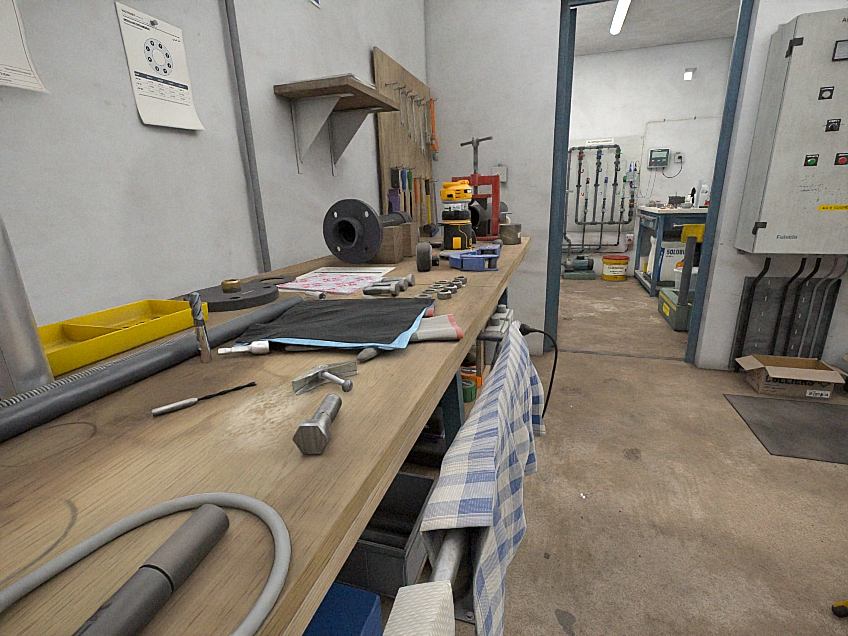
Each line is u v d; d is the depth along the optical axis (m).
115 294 0.803
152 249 0.870
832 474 1.539
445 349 0.503
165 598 0.189
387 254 1.158
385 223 1.204
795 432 1.800
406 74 2.080
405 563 0.726
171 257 0.914
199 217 0.979
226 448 0.315
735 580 1.138
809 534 1.280
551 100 2.317
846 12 1.689
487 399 0.471
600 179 4.947
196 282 0.981
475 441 0.388
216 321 0.654
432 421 1.113
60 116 0.699
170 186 0.902
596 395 2.192
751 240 2.046
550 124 2.352
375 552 0.738
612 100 4.698
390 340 0.496
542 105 2.337
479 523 0.284
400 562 0.729
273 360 0.486
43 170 0.680
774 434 1.791
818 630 1.004
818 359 2.273
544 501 1.453
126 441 0.329
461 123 2.492
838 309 2.194
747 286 2.285
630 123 4.709
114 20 0.772
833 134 1.807
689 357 2.555
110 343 0.510
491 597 0.336
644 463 1.636
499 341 0.711
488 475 0.333
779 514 1.361
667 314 3.337
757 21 1.970
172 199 0.908
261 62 1.147
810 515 1.353
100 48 0.752
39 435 0.342
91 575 0.210
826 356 2.271
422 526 0.296
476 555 0.302
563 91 2.356
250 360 0.488
